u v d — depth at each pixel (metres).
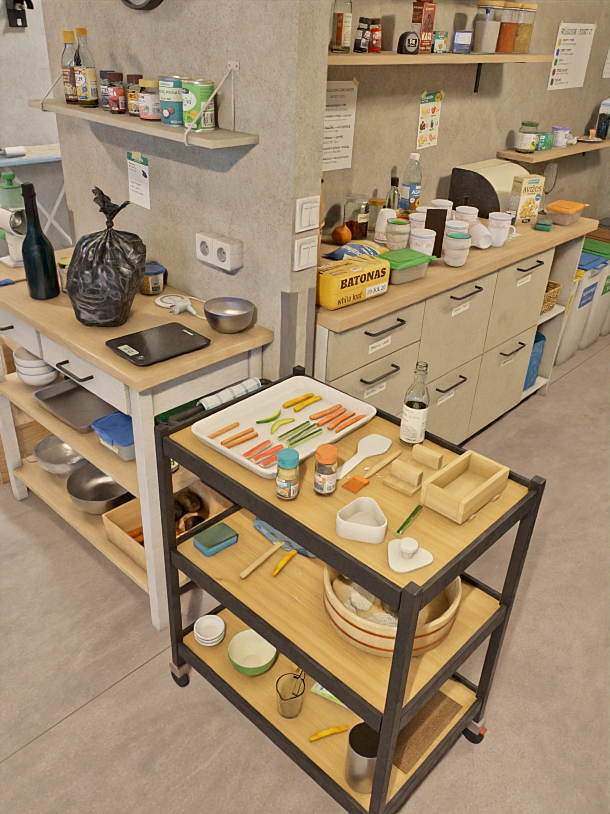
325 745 1.576
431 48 2.482
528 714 1.867
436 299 2.276
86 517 2.269
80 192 2.310
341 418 1.576
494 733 1.812
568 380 3.658
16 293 2.010
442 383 2.540
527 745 1.786
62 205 4.435
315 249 1.757
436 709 1.669
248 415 1.591
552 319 3.308
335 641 1.435
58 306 1.939
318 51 1.536
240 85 1.642
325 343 1.958
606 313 4.125
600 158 4.271
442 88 2.822
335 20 2.101
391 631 1.360
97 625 2.066
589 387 3.597
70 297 1.771
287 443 1.490
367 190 2.713
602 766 1.744
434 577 1.139
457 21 2.731
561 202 2.971
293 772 1.693
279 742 1.584
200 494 2.323
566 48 3.439
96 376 1.735
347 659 1.396
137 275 1.774
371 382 2.103
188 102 1.629
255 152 1.683
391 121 2.663
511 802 1.653
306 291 1.817
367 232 2.687
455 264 2.339
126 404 1.682
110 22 1.897
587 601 2.247
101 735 1.756
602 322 4.053
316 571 1.614
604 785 1.701
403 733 1.609
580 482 2.837
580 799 1.667
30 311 1.898
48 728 1.766
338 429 1.537
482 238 2.517
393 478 1.388
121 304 1.766
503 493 1.377
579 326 3.773
